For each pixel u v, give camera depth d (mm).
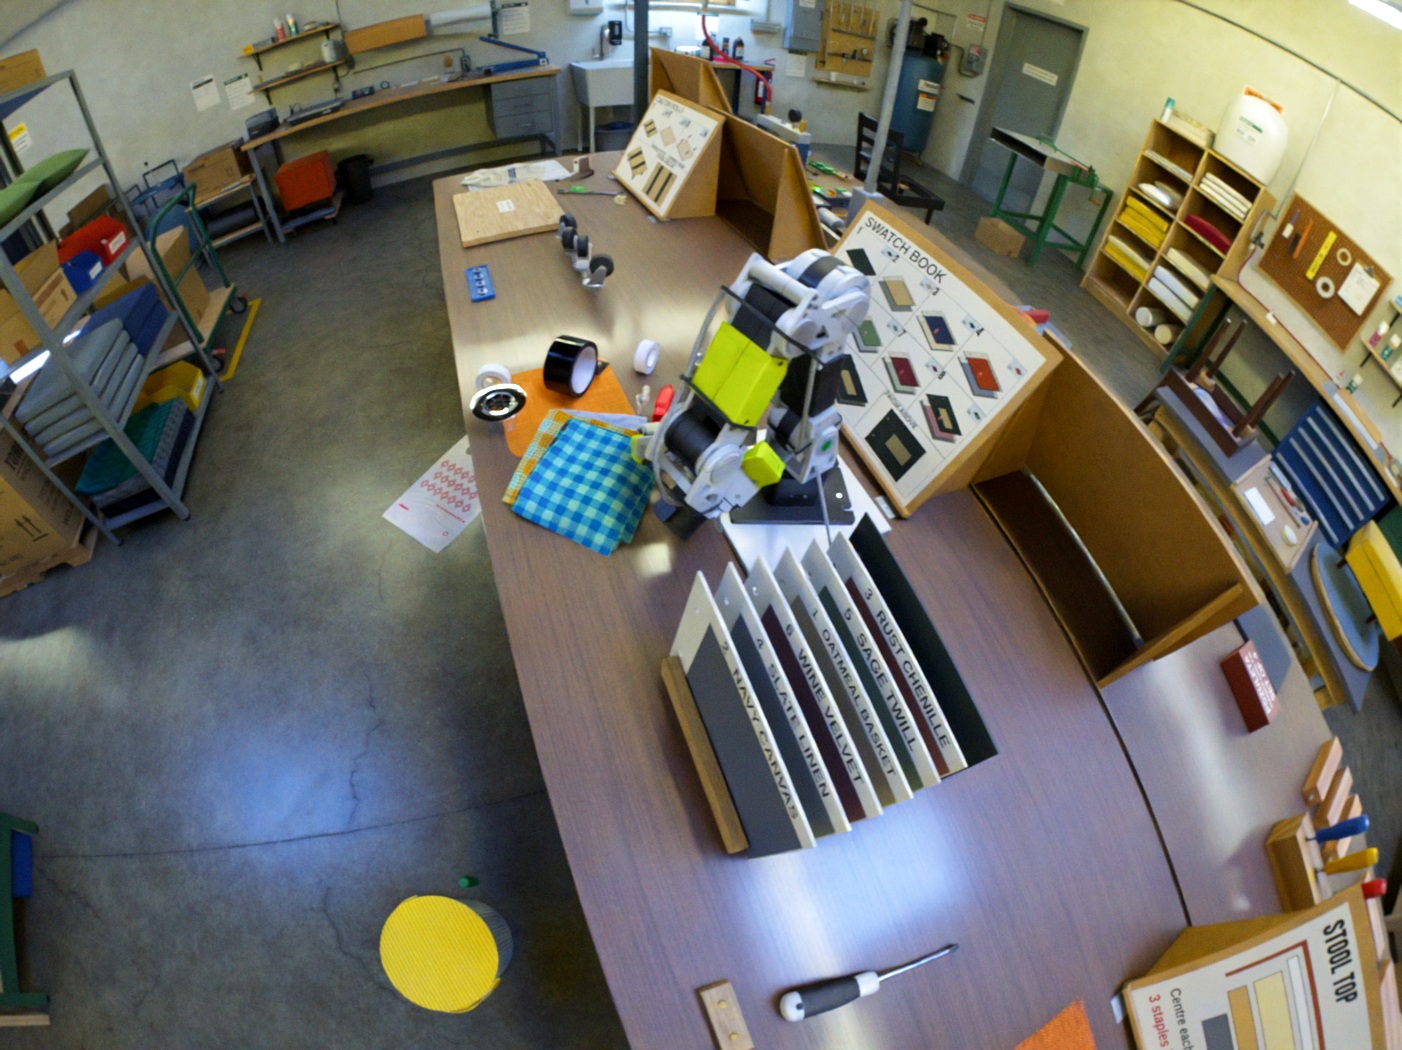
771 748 393
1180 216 1982
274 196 3584
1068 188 3109
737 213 1330
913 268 696
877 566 497
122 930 966
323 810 1277
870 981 396
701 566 700
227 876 1135
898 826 507
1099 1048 294
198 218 2178
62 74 776
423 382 2239
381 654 1548
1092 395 515
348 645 1563
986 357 609
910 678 430
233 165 2831
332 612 1626
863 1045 370
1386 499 925
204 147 2923
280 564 1730
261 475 1974
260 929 1062
